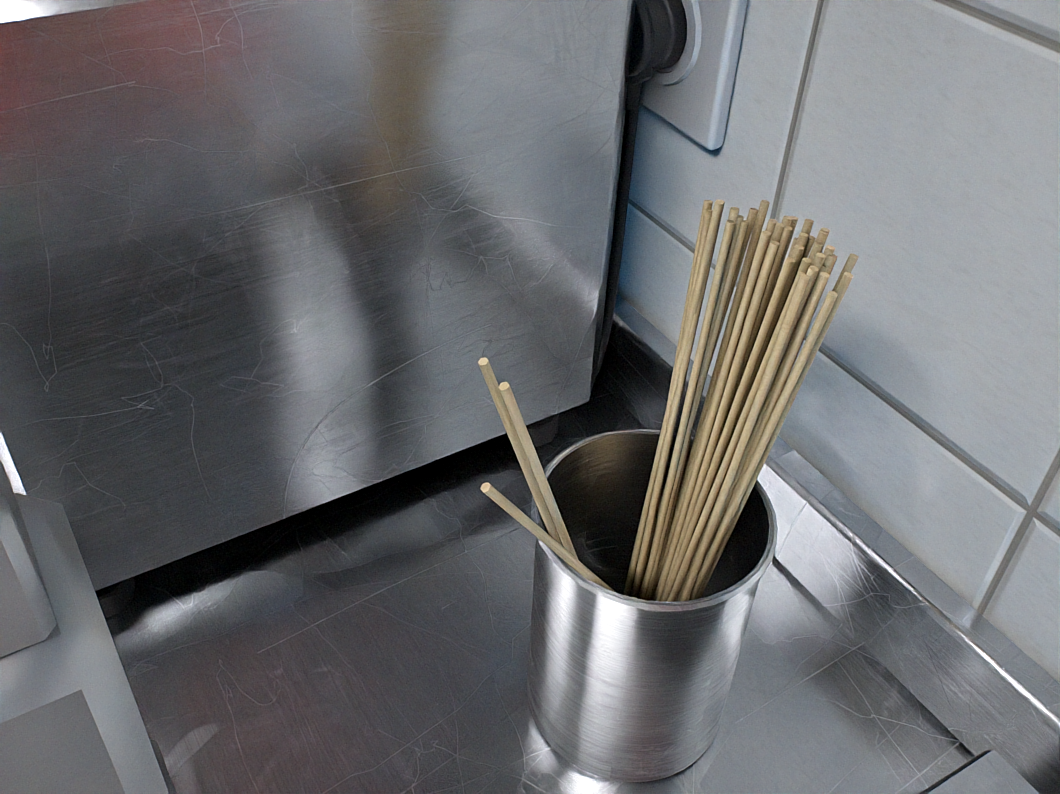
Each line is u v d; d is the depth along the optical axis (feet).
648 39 1.407
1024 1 1.041
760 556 1.195
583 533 1.363
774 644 1.476
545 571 1.162
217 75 1.061
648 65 1.459
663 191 1.659
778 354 1.022
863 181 1.292
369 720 1.365
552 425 1.749
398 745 1.339
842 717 1.391
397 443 1.518
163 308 1.184
